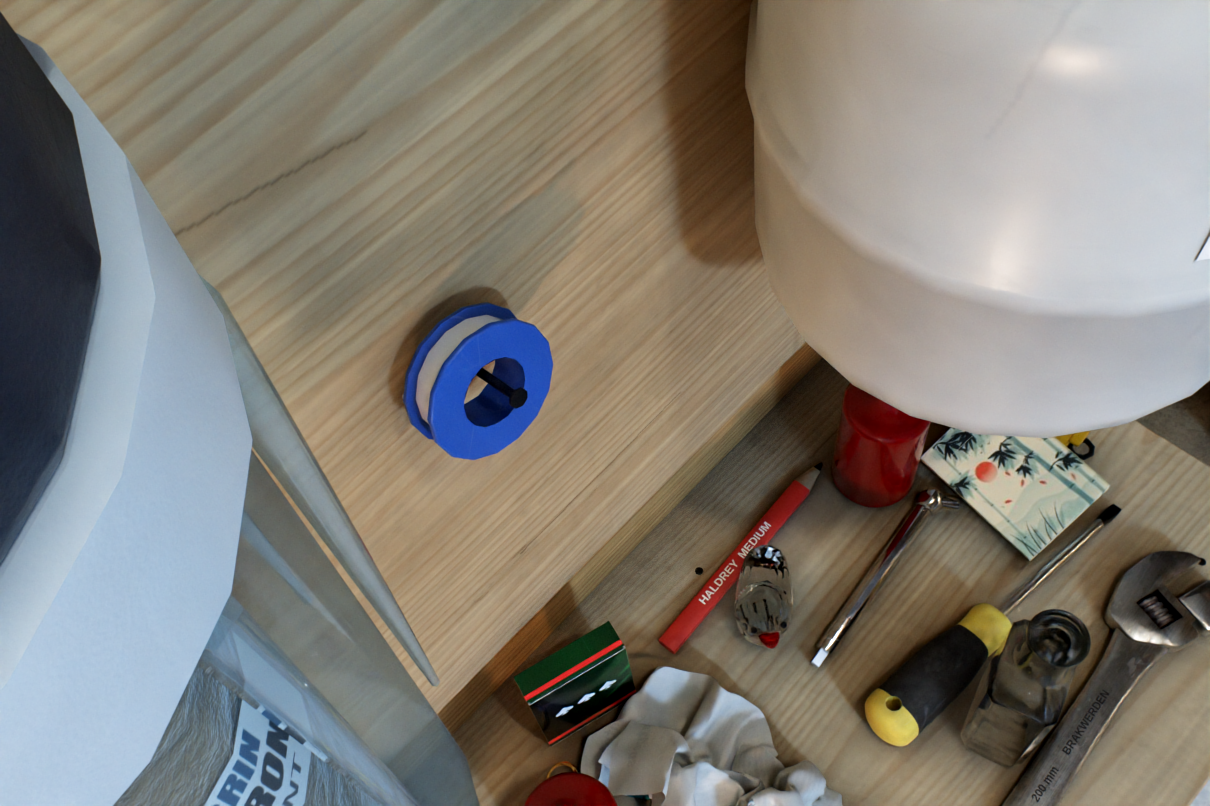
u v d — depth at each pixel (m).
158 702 0.129
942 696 0.712
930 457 0.790
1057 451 0.766
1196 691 0.729
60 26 0.262
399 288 0.402
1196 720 0.721
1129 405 0.427
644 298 0.543
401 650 0.574
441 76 0.357
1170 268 0.351
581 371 0.540
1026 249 0.349
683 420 0.670
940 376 0.421
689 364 0.628
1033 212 0.336
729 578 0.778
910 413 0.455
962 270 0.365
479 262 0.428
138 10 0.272
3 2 0.250
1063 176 0.322
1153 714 0.724
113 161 0.130
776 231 0.442
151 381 0.120
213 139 0.308
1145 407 0.431
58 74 0.137
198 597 0.132
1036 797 0.699
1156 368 0.404
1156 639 0.731
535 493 0.581
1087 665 0.741
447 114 0.369
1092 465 0.801
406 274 0.401
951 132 0.326
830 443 0.825
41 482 0.106
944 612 0.763
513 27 0.368
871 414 0.720
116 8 0.268
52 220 0.107
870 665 0.751
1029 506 0.765
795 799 0.667
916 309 0.395
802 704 0.744
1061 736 0.713
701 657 0.763
